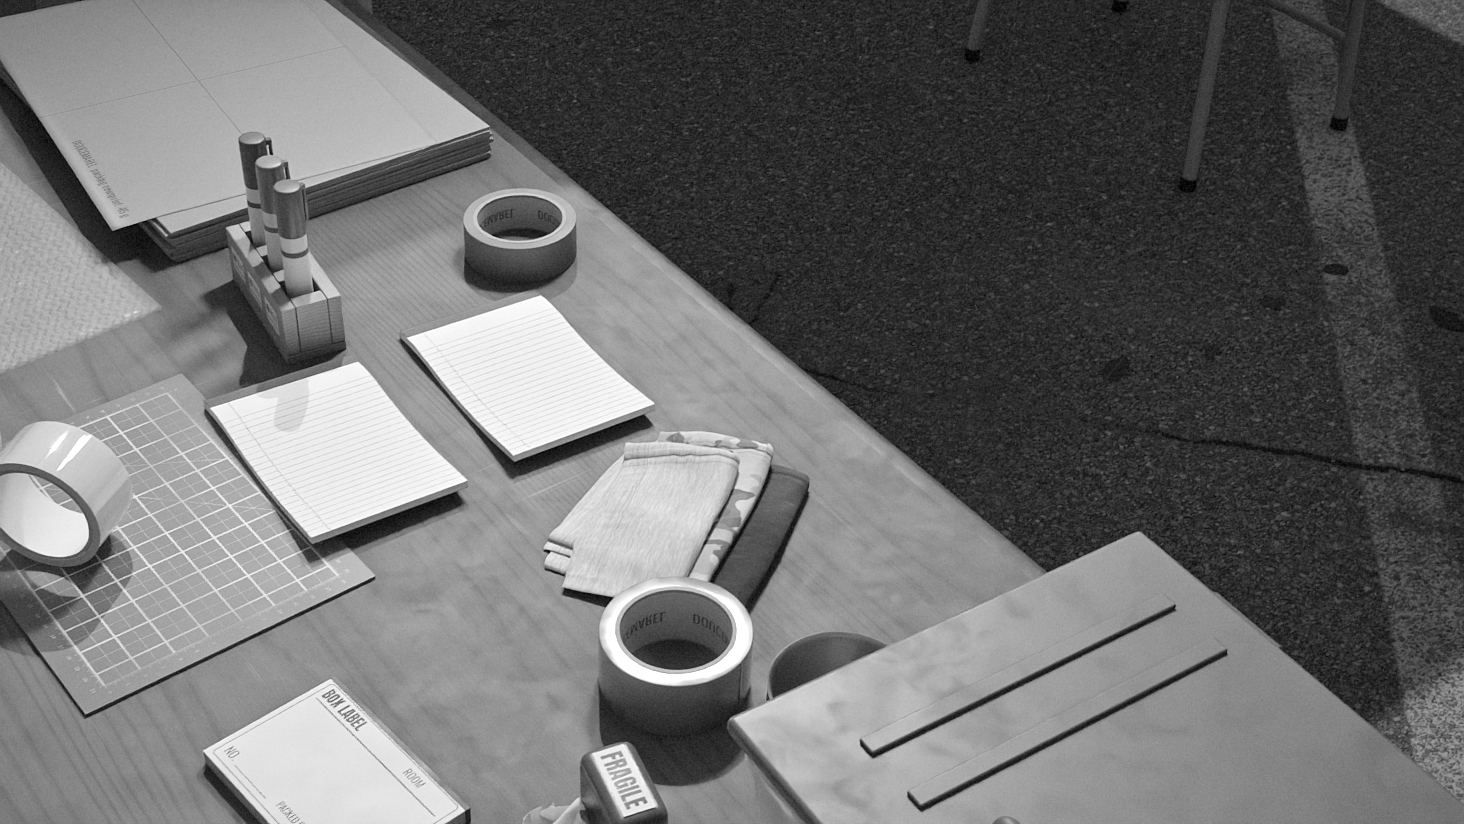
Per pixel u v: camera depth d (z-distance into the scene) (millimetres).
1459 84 3605
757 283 2982
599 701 1271
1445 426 2763
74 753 1217
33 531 1355
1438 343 2928
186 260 1662
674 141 3318
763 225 3116
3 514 1341
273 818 1167
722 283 2978
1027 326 2919
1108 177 3281
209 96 1821
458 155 1793
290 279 1528
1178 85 3556
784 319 2908
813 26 3687
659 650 1311
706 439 1451
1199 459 2680
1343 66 3373
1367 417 2772
